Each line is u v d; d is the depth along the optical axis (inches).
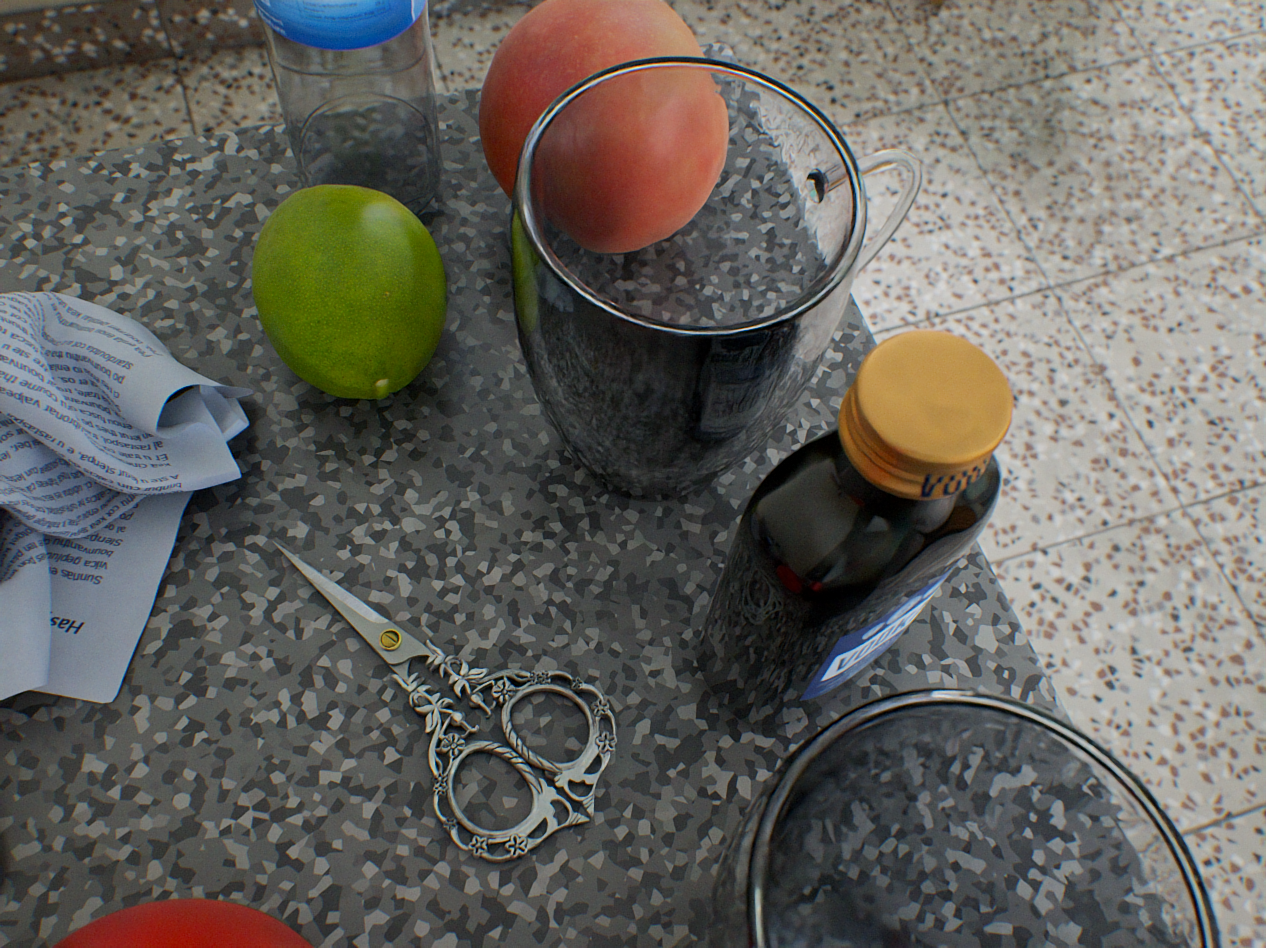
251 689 13.45
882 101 61.00
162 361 13.68
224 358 15.36
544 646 13.96
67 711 13.18
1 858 12.46
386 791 13.06
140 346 13.82
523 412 15.38
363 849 12.77
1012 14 64.56
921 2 64.43
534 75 14.38
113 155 16.66
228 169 16.73
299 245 13.63
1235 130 61.97
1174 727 47.03
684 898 12.82
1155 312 56.26
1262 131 62.08
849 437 9.72
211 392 14.40
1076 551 50.20
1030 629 48.39
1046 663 47.78
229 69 58.19
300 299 13.56
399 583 14.16
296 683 13.52
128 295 15.66
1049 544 50.25
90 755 12.99
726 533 14.83
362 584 14.12
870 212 57.66
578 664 13.89
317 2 12.87
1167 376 54.65
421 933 12.45
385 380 14.26
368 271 13.59
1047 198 58.93
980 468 9.66
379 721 13.40
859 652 12.11
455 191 16.92
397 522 14.52
